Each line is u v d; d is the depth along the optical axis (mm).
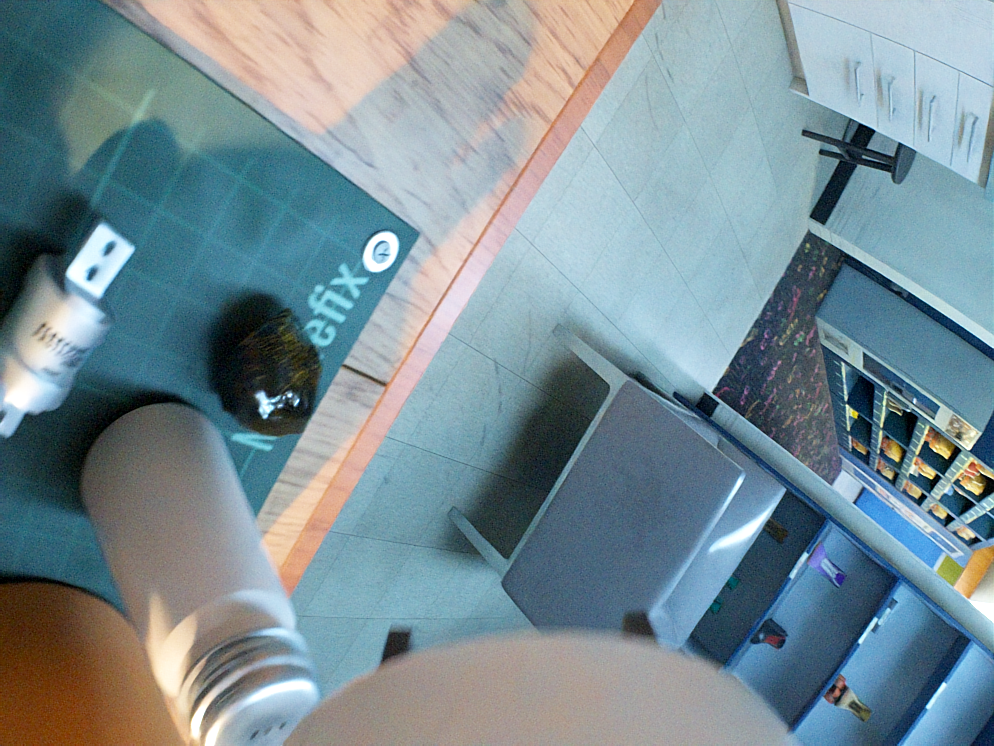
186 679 142
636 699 61
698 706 61
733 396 3414
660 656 71
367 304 249
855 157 2548
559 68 257
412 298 268
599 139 1674
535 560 1828
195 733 141
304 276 223
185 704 146
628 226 1960
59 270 150
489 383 1880
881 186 2786
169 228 179
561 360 2074
